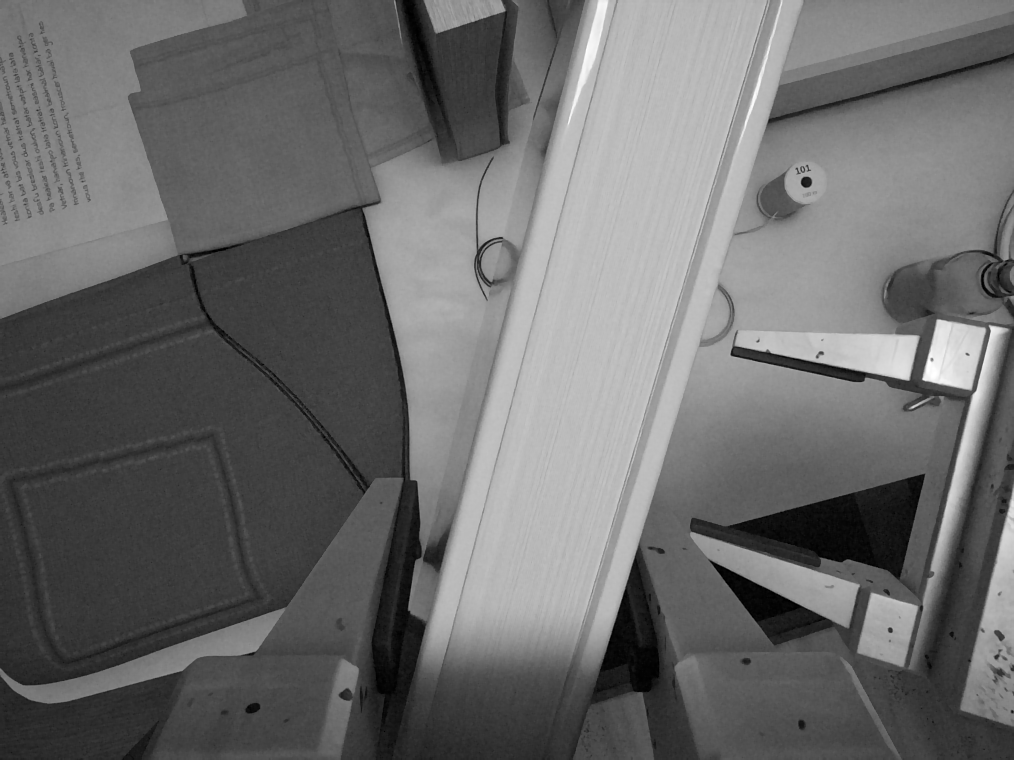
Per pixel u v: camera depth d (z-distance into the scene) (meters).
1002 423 0.139
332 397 0.454
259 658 0.062
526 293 0.068
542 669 0.078
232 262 0.451
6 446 0.437
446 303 0.464
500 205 0.464
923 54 0.396
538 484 0.074
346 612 0.072
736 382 0.464
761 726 0.056
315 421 0.452
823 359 0.155
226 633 0.462
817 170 0.419
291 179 0.460
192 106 0.460
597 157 0.068
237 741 0.055
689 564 0.079
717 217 0.066
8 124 0.464
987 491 0.139
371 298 0.457
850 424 0.464
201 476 0.445
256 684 0.060
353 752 0.060
